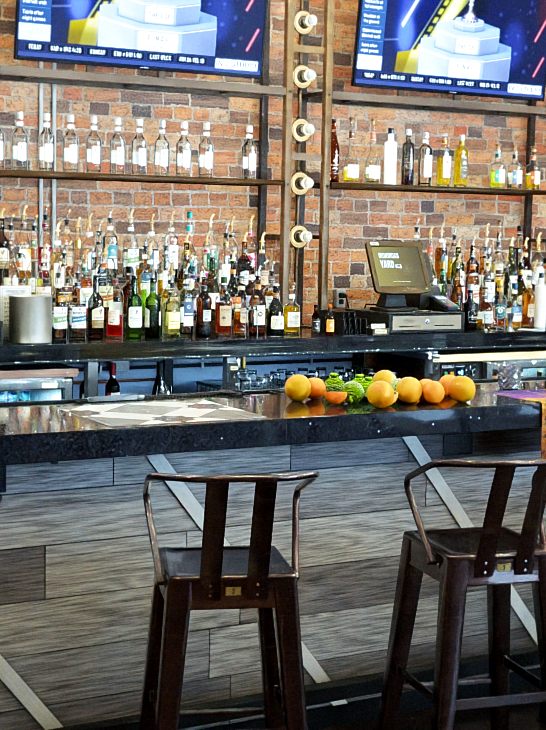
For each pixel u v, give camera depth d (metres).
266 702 3.835
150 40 6.797
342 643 4.428
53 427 3.696
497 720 4.172
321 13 7.640
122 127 7.120
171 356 6.499
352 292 7.919
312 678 4.381
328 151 7.364
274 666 3.811
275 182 7.213
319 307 7.450
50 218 6.975
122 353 6.373
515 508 4.731
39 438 3.593
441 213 8.176
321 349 6.909
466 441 4.592
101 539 3.981
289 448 4.257
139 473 4.011
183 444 3.803
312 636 4.368
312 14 7.612
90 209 7.077
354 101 7.608
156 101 7.200
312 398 4.391
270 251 7.625
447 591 3.704
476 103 7.823
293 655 3.485
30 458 3.586
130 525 4.014
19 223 6.897
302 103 7.559
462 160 7.895
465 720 4.527
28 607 3.881
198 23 6.902
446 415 4.244
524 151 8.441
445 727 3.705
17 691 3.881
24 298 6.168
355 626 4.447
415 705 4.605
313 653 4.376
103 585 3.989
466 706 3.745
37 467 3.854
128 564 4.022
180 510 4.090
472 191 7.854
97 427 3.711
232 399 4.364
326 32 7.298
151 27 6.785
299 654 3.489
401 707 4.577
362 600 4.450
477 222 8.315
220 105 7.386
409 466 4.492
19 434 3.566
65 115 6.961
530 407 4.408
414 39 7.548
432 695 3.787
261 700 4.075
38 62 6.865
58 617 3.929
